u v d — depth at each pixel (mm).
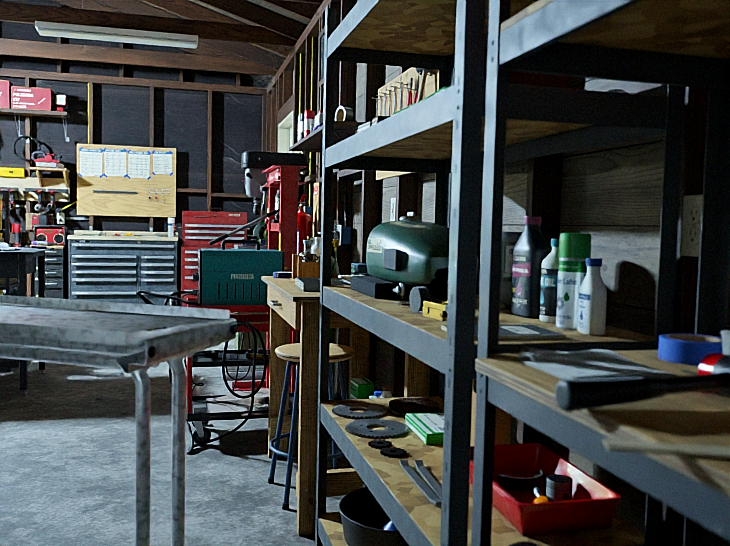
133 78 7437
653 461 728
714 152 1237
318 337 2465
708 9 950
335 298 2178
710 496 650
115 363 1237
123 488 2905
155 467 3162
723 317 1235
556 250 1555
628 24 1027
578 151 1862
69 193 7438
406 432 2063
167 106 7630
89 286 7020
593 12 838
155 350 1138
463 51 1198
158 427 3779
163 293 7175
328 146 2378
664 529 1392
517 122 1580
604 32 1071
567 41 1127
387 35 2209
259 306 3489
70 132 7399
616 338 1355
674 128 1314
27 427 3723
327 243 2401
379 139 1709
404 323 1512
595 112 1273
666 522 1386
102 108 7463
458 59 1220
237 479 3038
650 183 1576
